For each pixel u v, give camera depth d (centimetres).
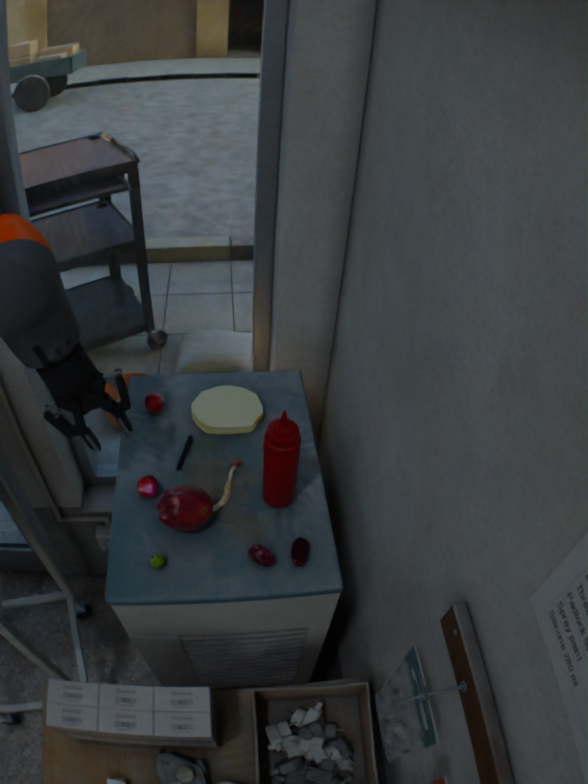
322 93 77.8
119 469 89.2
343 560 113.6
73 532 156.0
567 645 33.1
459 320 53.0
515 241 40.8
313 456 95.0
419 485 66.3
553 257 35.7
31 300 55.5
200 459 92.5
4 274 52.4
